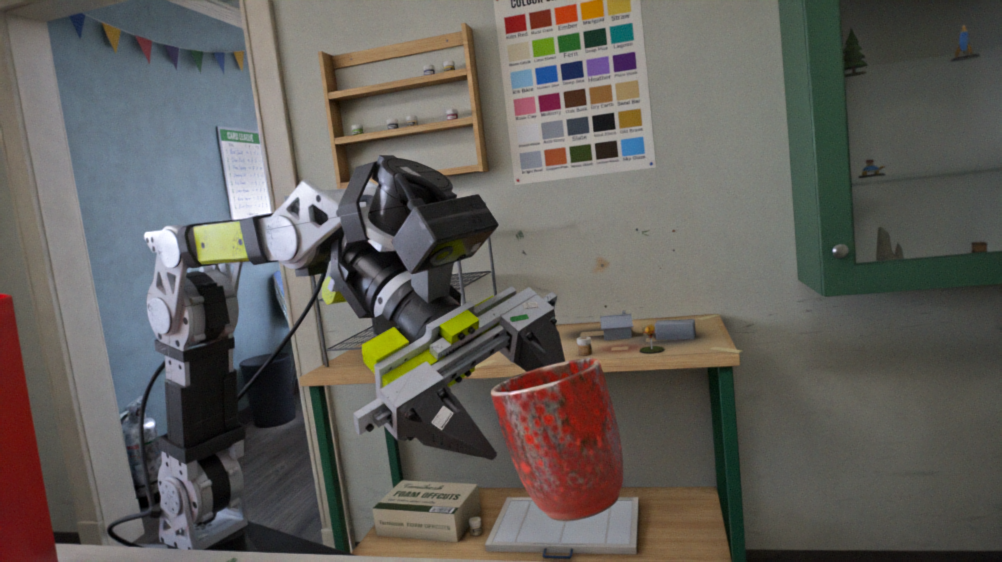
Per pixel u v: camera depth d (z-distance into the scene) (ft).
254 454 11.444
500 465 6.726
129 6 11.209
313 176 6.777
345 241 1.783
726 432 4.674
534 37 6.026
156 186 11.503
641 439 6.325
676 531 5.422
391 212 1.658
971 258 4.603
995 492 5.616
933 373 5.608
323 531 7.262
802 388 5.893
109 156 10.535
